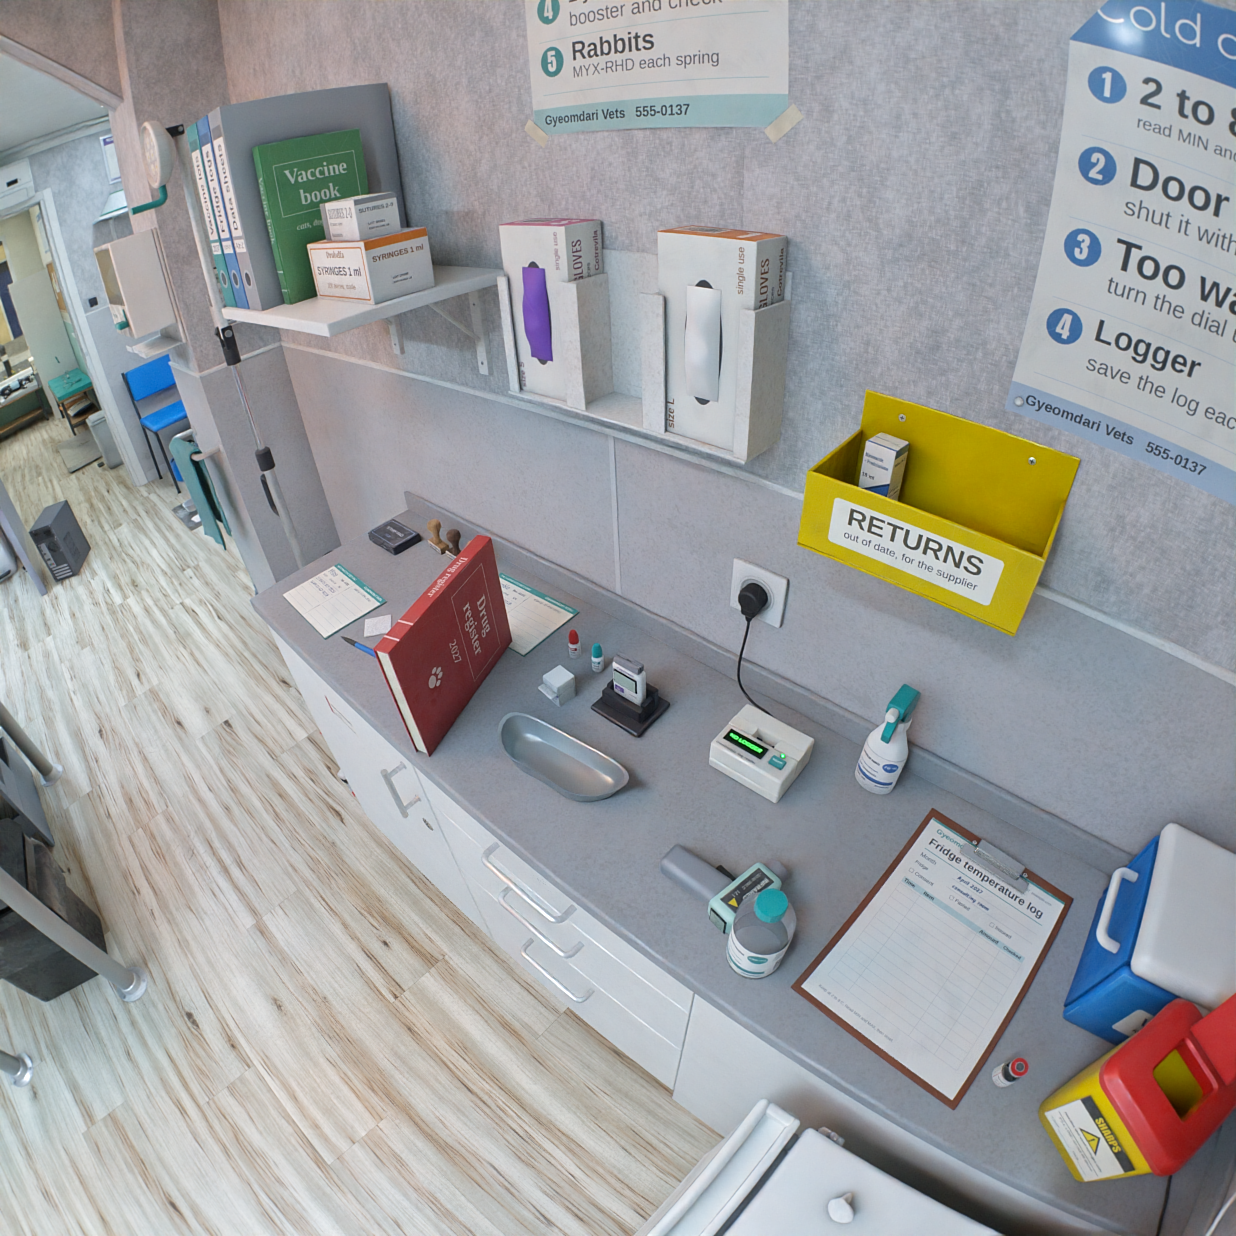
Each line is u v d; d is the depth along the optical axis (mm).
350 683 1033
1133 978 458
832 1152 531
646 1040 1020
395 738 940
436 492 1358
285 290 844
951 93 414
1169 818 593
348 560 1314
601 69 606
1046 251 442
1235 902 457
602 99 630
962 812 784
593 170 699
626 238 727
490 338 991
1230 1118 378
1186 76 268
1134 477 484
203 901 1613
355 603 1192
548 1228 1007
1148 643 536
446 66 731
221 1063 1253
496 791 862
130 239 1128
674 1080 1088
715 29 504
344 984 1451
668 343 693
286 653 1278
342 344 1322
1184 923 459
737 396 662
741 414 671
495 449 1133
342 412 1478
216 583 2859
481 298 948
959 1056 542
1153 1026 392
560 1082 1270
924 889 702
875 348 605
